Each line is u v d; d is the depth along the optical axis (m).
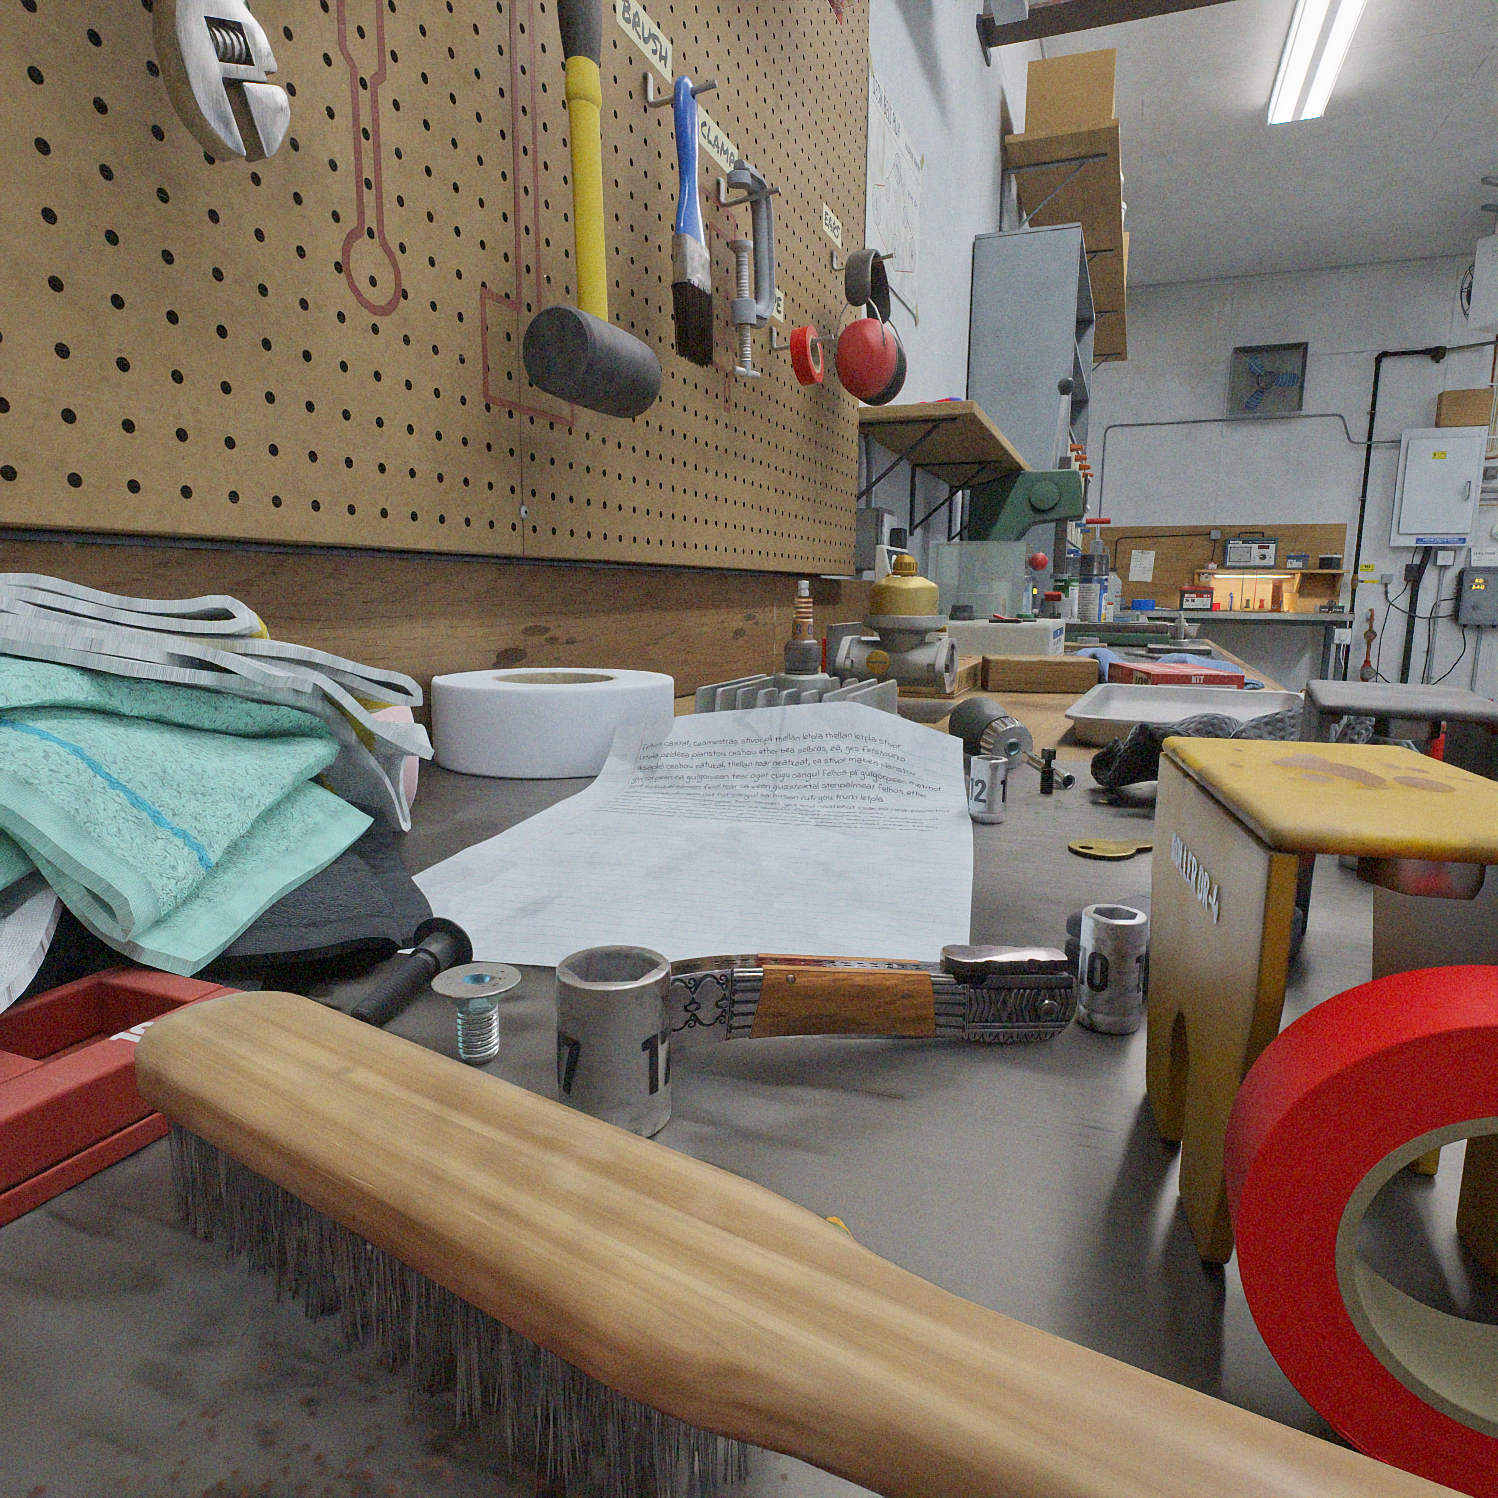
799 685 0.572
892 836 0.438
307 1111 0.142
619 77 0.766
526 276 0.671
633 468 0.829
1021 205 3.376
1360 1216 0.119
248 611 0.332
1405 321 5.947
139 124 0.412
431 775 0.578
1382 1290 0.133
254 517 0.478
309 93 0.492
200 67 0.386
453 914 0.331
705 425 0.958
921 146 1.948
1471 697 0.310
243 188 0.460
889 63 1.688
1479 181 4.779
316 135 0.497
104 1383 0.136
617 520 0.810
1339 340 6.087
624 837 0.433
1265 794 0.157
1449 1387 0.120
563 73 0.695
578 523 0.754
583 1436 0.128
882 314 1.323
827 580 1.444
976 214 2.573
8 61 0.364
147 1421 0.130
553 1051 0.235
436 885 0.361
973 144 2.467
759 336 1.074
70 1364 0.140
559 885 0.363
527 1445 0.127
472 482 0.631
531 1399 0.134
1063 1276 0.160
